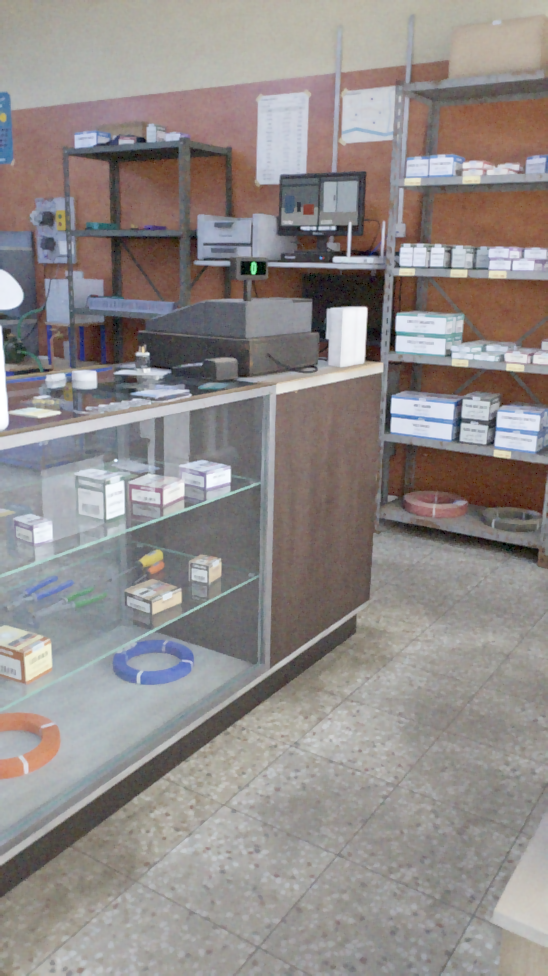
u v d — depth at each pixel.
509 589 3.272
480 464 3.988
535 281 3.676
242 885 1.682
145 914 1.602
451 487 4.094
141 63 4.578
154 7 4.458
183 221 4.156
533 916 0.883
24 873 1.677
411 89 3.406
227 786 1.999
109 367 2.324
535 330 3.720
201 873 1.713
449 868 1.743
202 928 1.571
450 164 3.396
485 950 1.535
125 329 5.038
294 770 2.069
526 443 3.473
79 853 1.762
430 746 2.186
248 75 4.236
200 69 4.382
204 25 4.316
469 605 3.107
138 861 1.743
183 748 2.083
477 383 3.915
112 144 4.305
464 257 3.461
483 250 3.515
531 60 3.200
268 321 2.252
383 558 3.587
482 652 2.729
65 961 1.490
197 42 4.359
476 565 3.528
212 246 4.092
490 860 1.769
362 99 3.935
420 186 3.773
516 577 3.401
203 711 2.078
